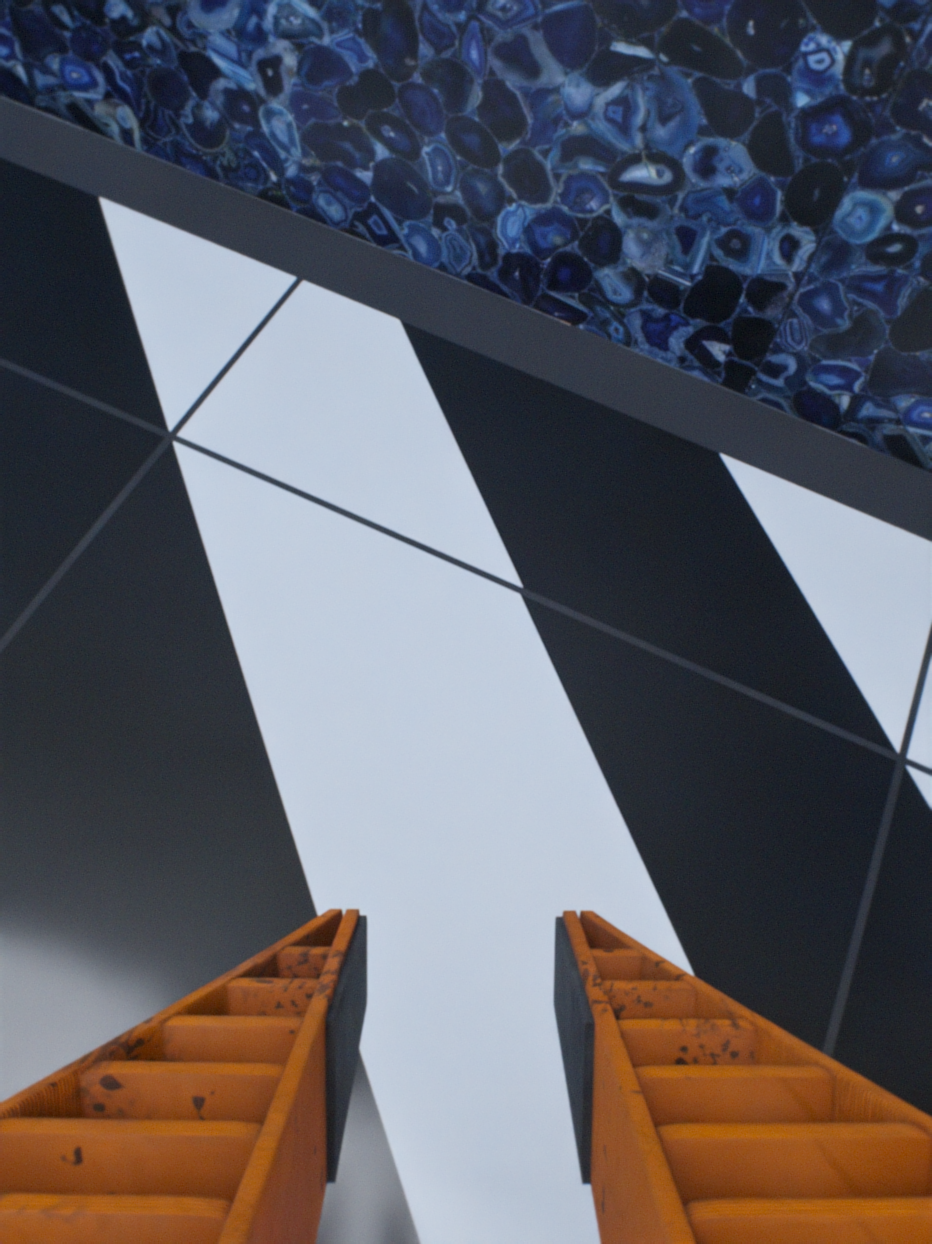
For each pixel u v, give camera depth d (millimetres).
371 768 483
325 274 639
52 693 482
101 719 479
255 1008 114
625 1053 97
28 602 504
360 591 529
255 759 478
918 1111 86
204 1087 92
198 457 559
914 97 460
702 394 626
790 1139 82
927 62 447
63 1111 90
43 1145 82
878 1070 441
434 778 484
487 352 622
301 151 623
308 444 571
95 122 672
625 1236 85
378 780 480
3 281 605
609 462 590
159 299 612
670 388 625
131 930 435
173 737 479
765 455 607
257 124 621
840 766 511
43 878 441
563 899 463
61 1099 90
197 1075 92
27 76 665
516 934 452
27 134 672
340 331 616
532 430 595
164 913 440
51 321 594
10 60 660
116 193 654
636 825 484
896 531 589
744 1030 104
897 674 542
